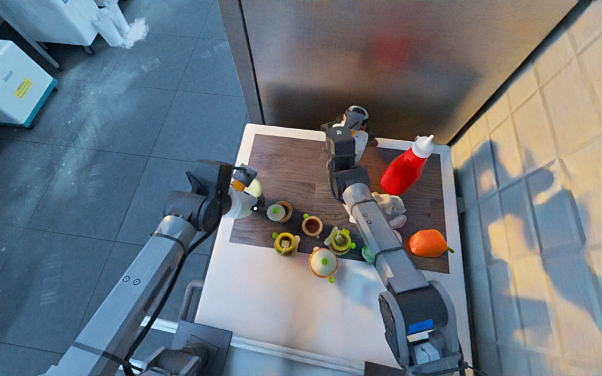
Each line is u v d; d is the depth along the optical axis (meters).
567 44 0.612
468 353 0.657
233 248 0.769
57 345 1.435
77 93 2.138
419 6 0.615
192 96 2.105
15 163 1.890
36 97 1.971
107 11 2.237
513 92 0.770
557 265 0.570
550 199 0.606
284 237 0.751
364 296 0.712
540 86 0.675
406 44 0.705
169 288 0.389
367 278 0.730
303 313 0.699
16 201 1.774
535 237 0.634
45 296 1.534
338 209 0.810
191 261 1.598
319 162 0.875
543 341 0.580
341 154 0.578
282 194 0.832
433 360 0.372
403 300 0.365
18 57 1.826
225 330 0.663
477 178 0.890
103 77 2.202
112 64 2.259
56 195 1.786
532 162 0.670
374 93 0.878
